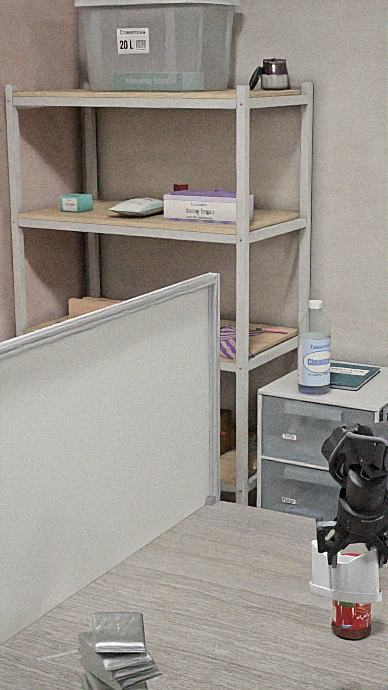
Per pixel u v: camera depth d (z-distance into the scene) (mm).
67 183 3610
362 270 3256
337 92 3183
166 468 2584
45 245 3550
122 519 2441
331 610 2234
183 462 2651
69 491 2254
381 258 3220
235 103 2891
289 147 3291
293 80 3242
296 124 3265
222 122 3383
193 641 2119
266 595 2299
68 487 2249
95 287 3696
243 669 2021
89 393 2277
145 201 3214
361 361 3317
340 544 1760
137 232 3121
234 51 3315
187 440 2656
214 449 2749
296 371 3225
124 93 3049
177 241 3547
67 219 3230
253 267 3431
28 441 2118
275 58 3163
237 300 3005
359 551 2501
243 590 2321
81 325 2199
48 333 2101
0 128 3308
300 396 2990
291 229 3192
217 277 2660
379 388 3052
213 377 2713
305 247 3290
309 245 3301
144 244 3610
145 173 3554
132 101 3043
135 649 1826
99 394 2310
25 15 3346
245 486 3125
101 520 2368
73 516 2276
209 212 3079
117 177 3609
